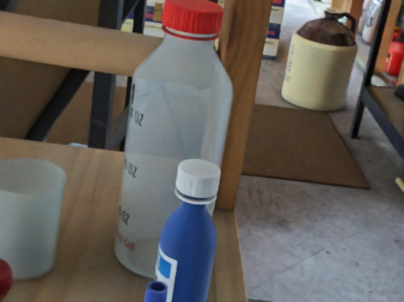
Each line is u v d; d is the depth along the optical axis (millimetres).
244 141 708
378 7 4819
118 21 980
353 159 2942
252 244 2200
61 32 688
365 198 2627
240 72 678
